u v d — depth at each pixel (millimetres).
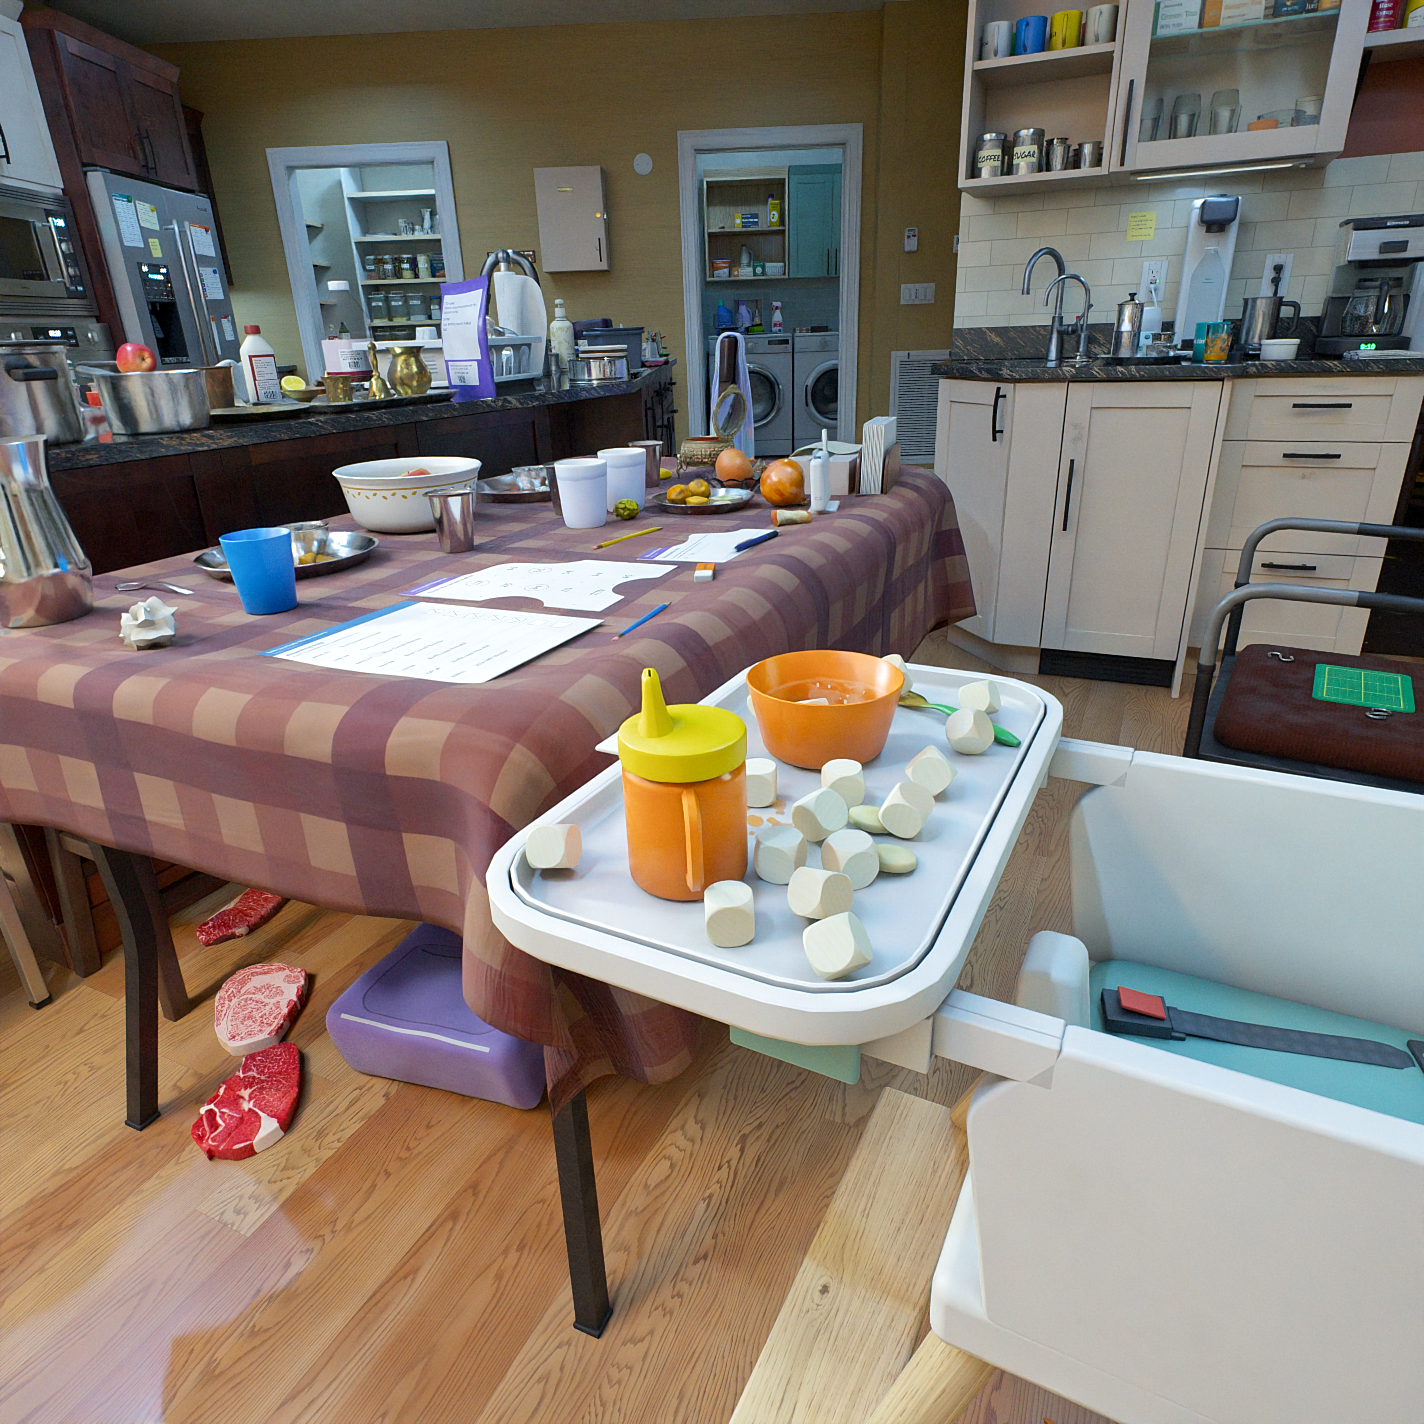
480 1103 1351
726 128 5512
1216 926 696
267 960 1682
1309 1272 395
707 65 5393
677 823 492
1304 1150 376
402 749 718
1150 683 2768
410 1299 1078
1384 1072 608
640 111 5487
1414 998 648
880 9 5269
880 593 1409
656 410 3593
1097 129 2759
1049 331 2996
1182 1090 393
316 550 1339
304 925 1779
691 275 5807
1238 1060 622
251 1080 1377
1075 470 2570
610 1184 1215
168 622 951
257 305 5929
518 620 994
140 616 936
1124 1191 424
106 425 1677
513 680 807
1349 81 2264
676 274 5819
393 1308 1069
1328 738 1330
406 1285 1094
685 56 5378
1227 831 668
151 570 1281
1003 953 1629
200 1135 1287
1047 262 2939
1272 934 678
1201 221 2513
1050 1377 488
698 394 6077
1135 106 2451
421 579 1192
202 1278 1111
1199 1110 392
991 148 2673
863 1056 1412
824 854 528
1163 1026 639
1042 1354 485
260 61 5424
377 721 736
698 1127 1297
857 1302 752
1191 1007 672
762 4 5117
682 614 951
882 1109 935
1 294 3611
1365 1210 373
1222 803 662
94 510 1593
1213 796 664
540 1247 1134
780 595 1070
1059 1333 474
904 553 1514
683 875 505
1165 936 718
